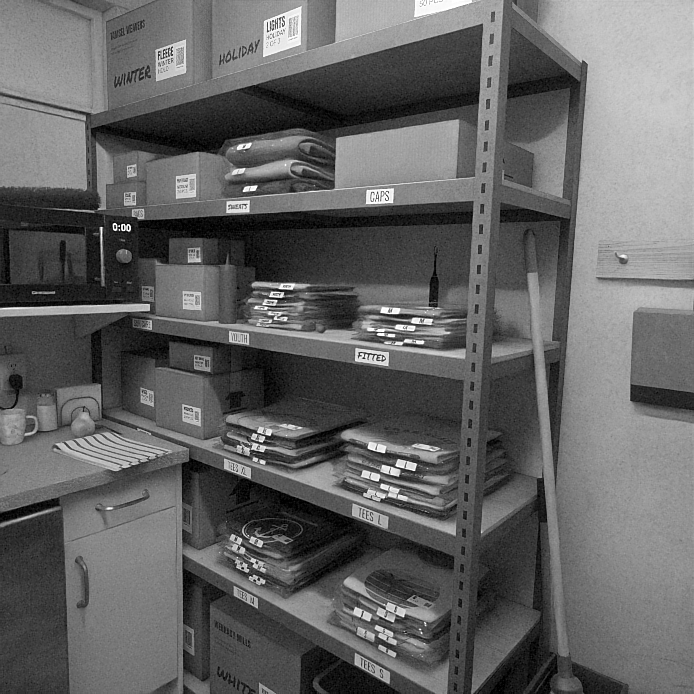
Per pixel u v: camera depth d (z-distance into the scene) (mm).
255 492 2037
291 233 2084
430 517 1291
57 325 2019
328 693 1511
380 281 1851
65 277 1659
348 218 1905
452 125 1173
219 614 1803
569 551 1532
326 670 1597
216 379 1828
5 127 1833
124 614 1695
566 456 1517
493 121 1079
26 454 1669
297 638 1670
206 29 1728
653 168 1336
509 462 1620
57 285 1636
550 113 1473
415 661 1372
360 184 1327
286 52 1487
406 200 1215
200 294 1767
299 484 1487
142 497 1660
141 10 1830
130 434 1893
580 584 1521
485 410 1164
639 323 1323
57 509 1472
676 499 1360
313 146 1489
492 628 1508
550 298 1511
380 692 1782
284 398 2175
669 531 1375
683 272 1297
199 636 1911
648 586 1415
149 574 1747
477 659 1385
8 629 1408
